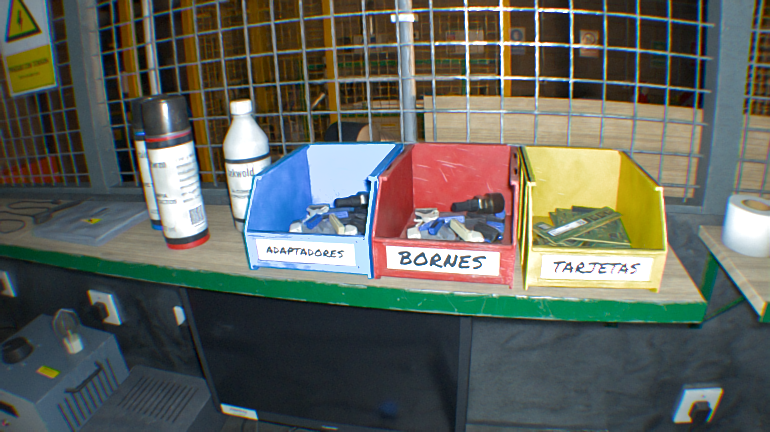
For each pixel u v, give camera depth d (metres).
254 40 3.558
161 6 5.574
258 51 3.587
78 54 0.766
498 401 0.827
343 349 0.658
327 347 0.663
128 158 5.844
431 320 0.609
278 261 0.537
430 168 0.671
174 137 0.578
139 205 0.771
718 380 0.703
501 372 0.800
